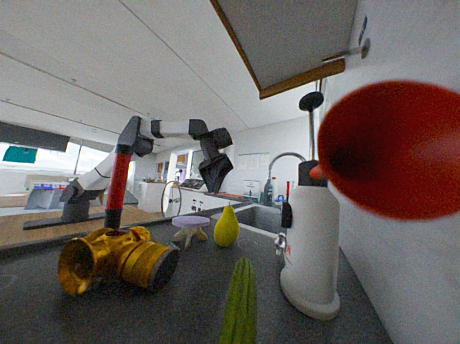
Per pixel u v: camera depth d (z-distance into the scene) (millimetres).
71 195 320
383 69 119
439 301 61
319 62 260
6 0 521
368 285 144
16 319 88
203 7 552
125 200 1587
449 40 58
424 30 70
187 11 570
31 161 2353
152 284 125
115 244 152
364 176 76
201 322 110
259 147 1813
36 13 555
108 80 1062
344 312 123
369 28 134
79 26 617
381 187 59
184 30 662
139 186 3260
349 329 105
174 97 1297
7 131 2063
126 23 618
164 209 3273
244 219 684
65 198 318
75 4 521
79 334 85
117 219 223
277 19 193
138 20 607
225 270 190
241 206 770
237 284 127
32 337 79
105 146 3588
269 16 190
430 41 67
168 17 597
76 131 2526
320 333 103
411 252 85
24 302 100
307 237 139
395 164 60
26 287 113
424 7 69
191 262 202
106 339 85
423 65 73
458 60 55
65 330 86
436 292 63
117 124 2078
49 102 1406
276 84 339
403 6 83
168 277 154
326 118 56
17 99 1334
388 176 61
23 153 2256
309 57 253
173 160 3495
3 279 118
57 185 1495
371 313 119
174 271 168
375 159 72
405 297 85
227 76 986
